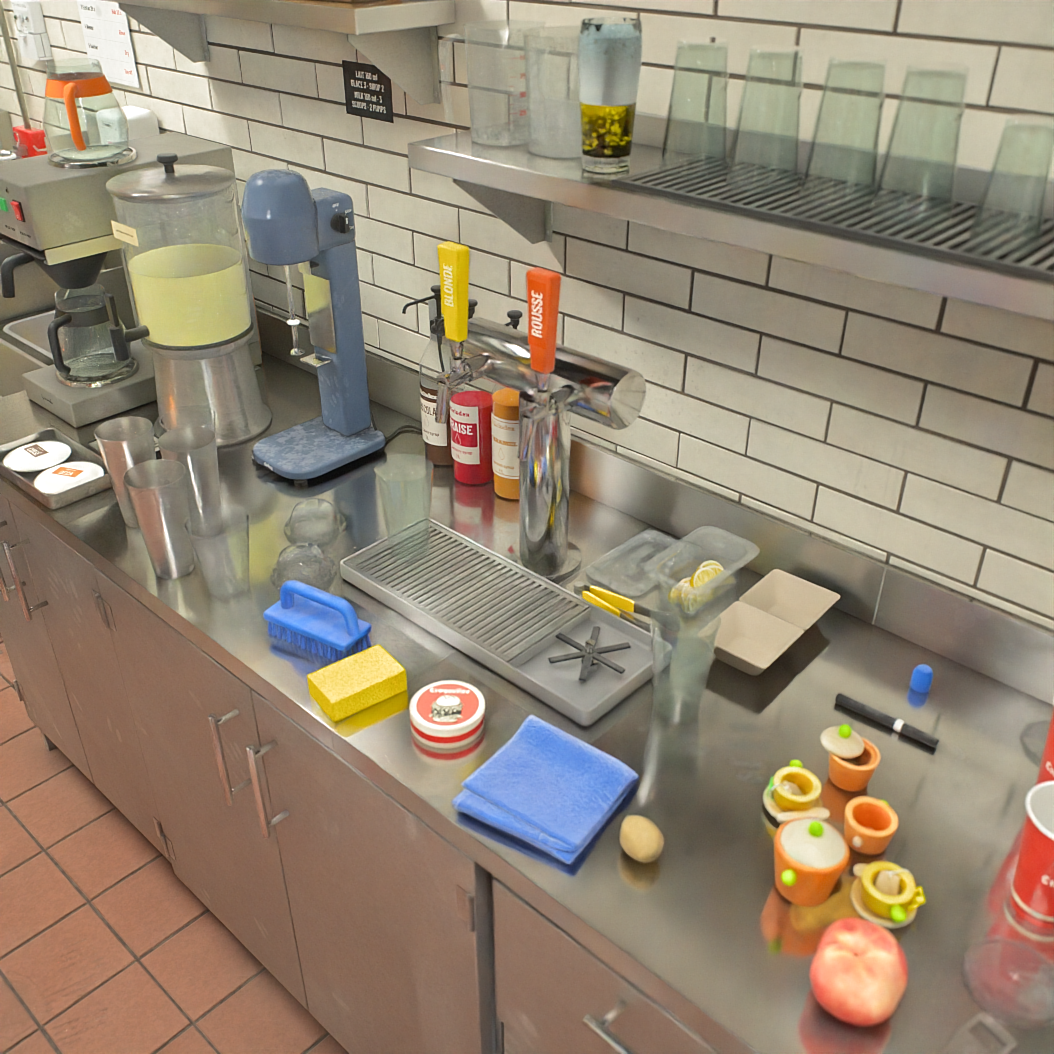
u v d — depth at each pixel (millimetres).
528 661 1444
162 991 2026
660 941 1072
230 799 1588
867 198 1206
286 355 2335
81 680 2058
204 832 1882
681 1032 1048
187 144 2104
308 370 2296
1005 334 1249
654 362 1638
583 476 1821
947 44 1168
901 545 1461
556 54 1543
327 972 1718
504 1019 1321
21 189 1840
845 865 1153
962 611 1410
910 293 1310
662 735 1328
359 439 1959
